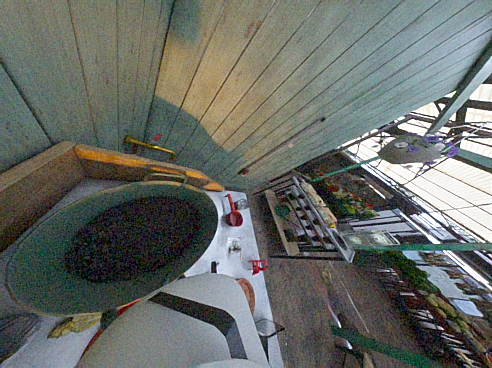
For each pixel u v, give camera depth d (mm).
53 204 232
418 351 2159
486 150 1798
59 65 157
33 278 143
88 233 226
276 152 1107
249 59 468
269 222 1833
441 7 420
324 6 378
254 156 1112
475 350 2009
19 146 158
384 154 765
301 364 917
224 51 436
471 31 497
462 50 558
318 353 1049
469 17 456
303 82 578
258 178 1629
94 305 151
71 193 262
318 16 395
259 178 1635
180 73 475
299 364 909
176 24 366
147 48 322
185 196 385
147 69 376
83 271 201
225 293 60
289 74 538
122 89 305
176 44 403
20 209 173
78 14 150
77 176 260
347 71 563
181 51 420
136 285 200
